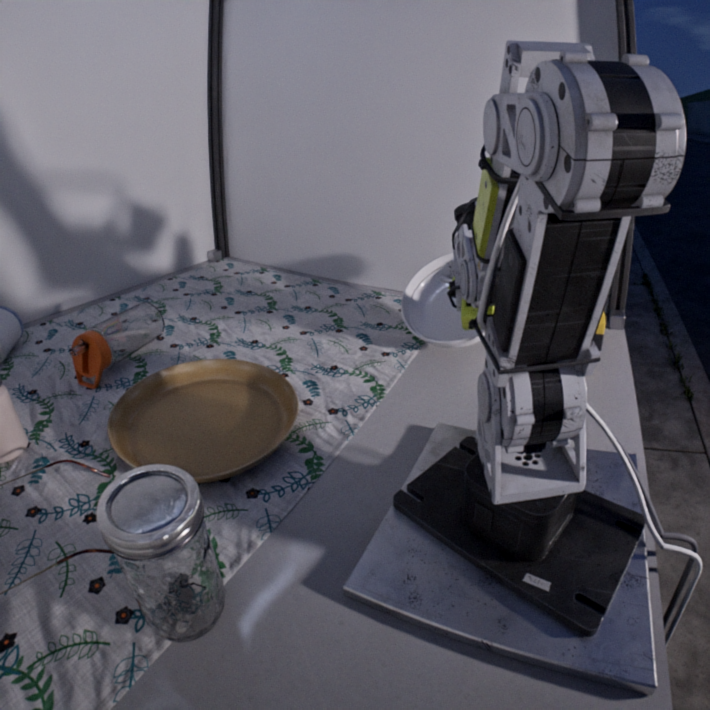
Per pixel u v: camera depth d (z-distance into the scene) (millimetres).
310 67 972
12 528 234
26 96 641
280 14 1004
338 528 305
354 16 918
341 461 398
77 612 182
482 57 806
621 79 189
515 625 196
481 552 257
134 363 553
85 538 247
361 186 930
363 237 934
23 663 139
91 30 763
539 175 208
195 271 984
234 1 1069
